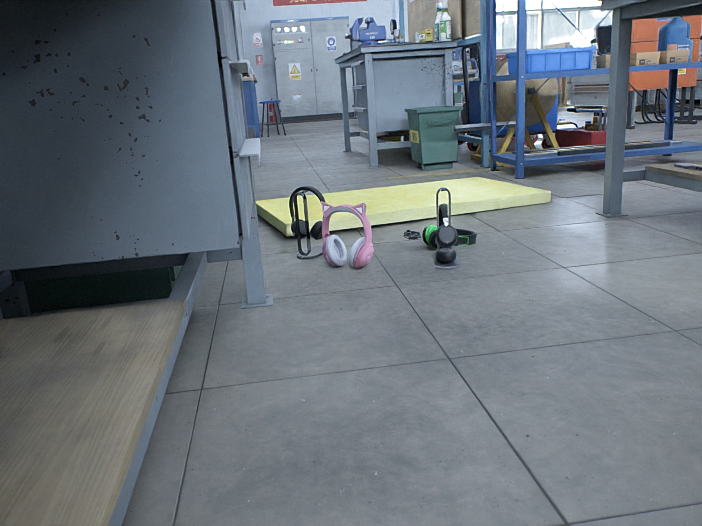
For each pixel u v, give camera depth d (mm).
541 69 3311
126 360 870
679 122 6063
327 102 12733
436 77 4221
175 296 1200
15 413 738
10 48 973
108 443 658
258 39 12758
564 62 3317
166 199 1070
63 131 1017
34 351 926
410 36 5378
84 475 603
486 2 3615
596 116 4064
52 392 787
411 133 4077
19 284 1547
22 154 1018
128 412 722
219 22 1007
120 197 1058
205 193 1076
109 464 619
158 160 1051
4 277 1478
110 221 1067
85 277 1694
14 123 1003
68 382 812
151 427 780
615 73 2216
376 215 2417
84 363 869
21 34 970
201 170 1065
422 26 4960
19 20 965
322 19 12285
